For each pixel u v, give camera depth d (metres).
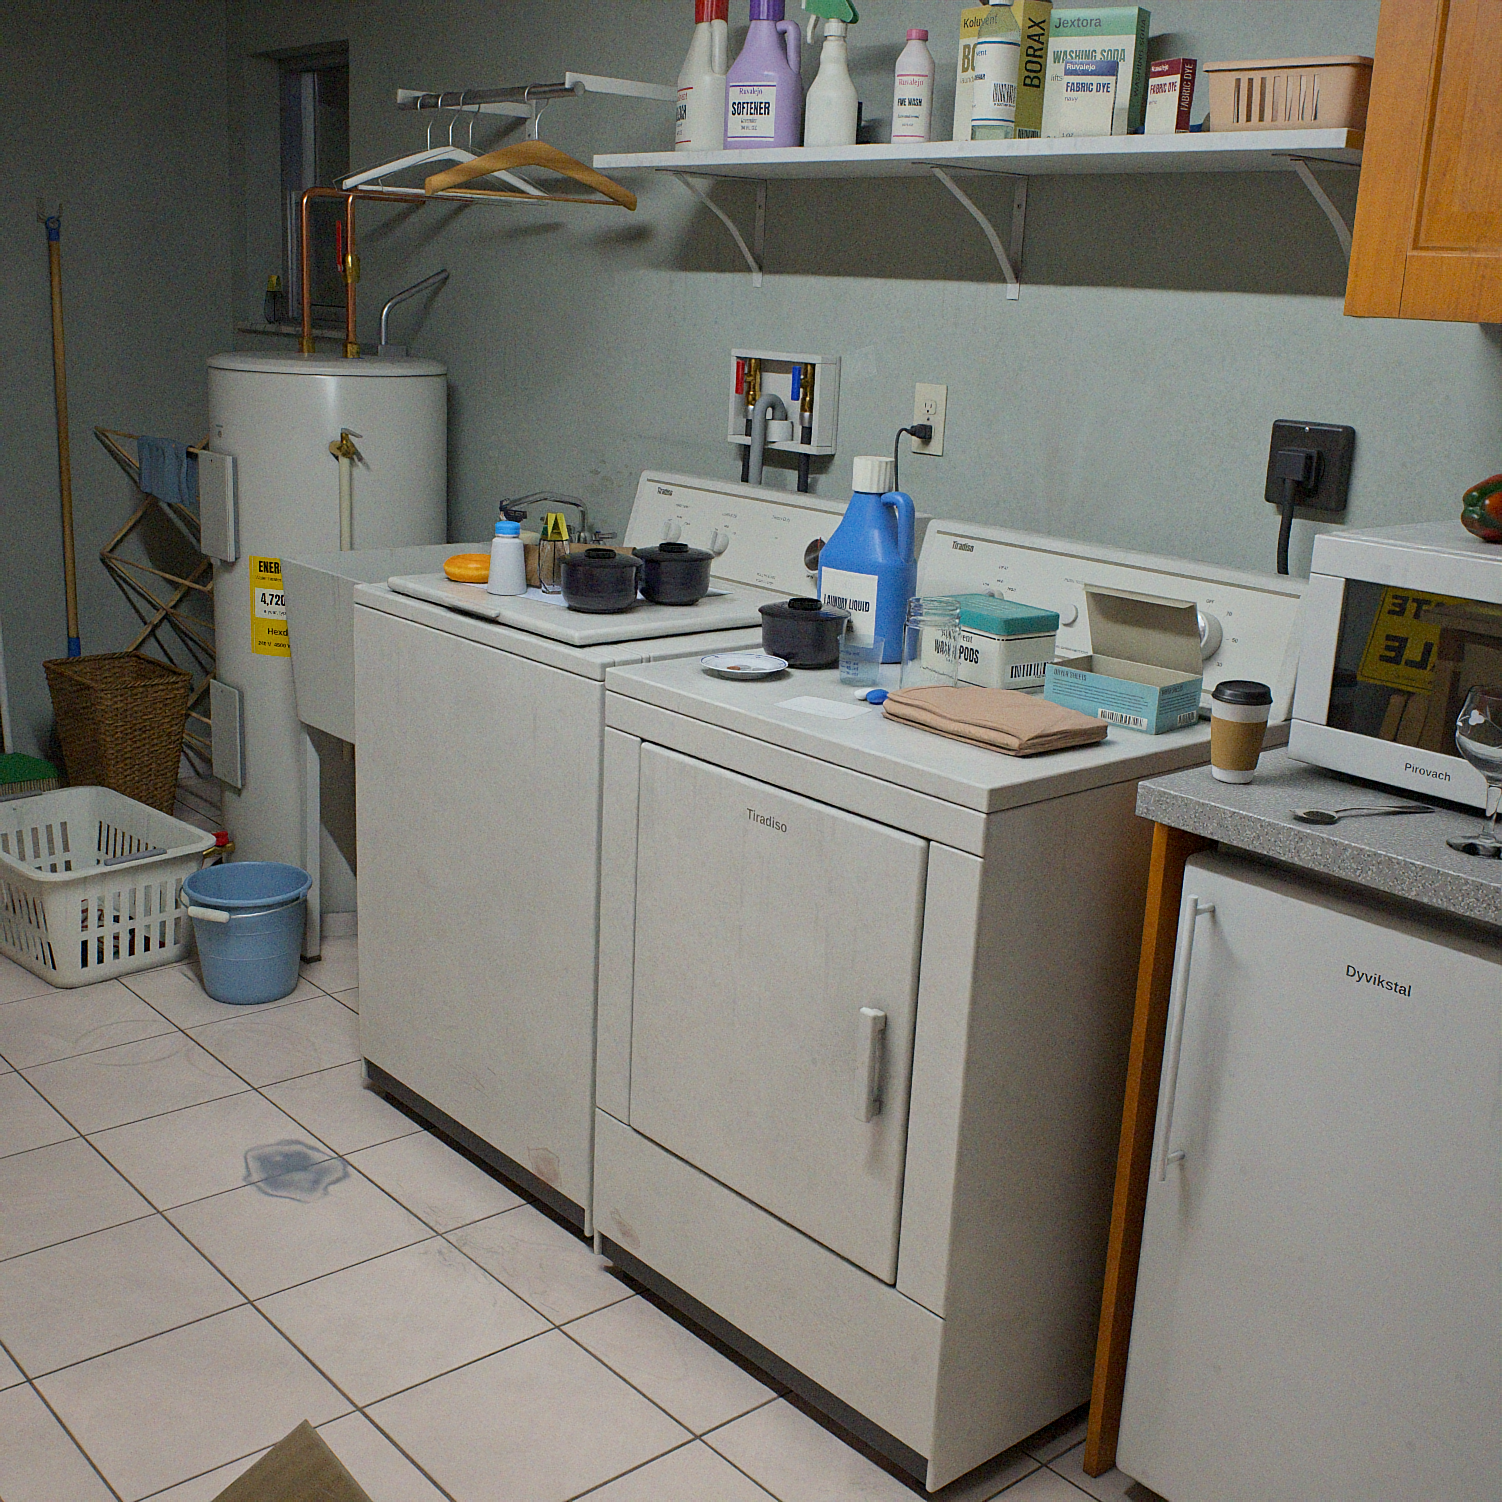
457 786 2.740
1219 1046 1.950
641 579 2.708
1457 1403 1.786
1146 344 2.602
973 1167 2.015
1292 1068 1.882
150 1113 3.025
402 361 3.750
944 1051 1.985
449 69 3.866
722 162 2.814
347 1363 2.359
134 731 4.171
